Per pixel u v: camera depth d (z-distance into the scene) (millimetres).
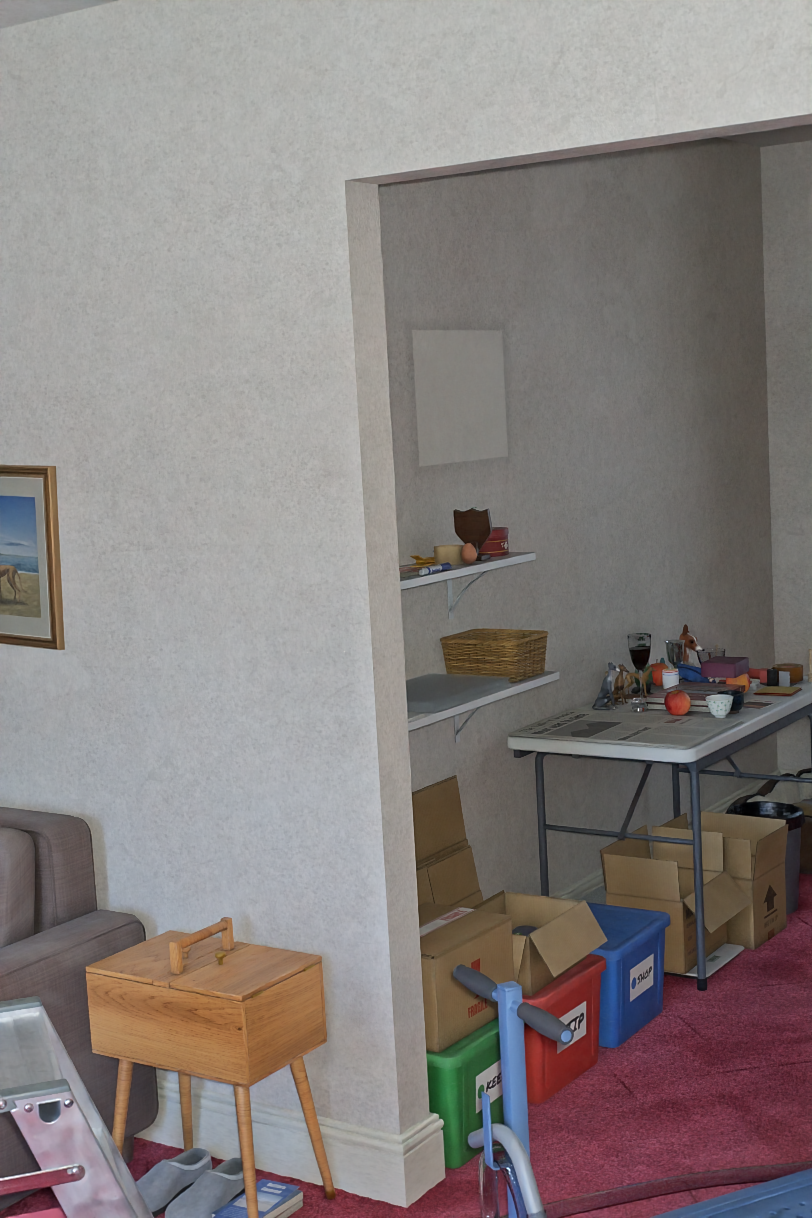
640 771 5935
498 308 5059
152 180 3747
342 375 3536
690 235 6172
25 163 3950
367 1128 3768
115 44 3752
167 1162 3838
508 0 3209
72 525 4023
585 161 5490
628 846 5277
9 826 4009
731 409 6520
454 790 4894
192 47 3636
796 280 6686
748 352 6645
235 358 3686
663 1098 4223
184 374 3771
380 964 3690
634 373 5821
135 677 3977
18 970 3664
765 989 4935
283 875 3808
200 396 3754
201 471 3782
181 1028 3599
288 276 3578
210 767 3885
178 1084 4071
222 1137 3995
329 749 3688
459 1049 3879
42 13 3810
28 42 3894
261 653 3757
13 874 3864
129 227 3801
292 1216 3718
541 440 5294
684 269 6136
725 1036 4599
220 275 3678
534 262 5231
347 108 3441
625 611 5808
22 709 4202
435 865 4720
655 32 3057
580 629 5539
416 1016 3768
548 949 4206
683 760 4757
